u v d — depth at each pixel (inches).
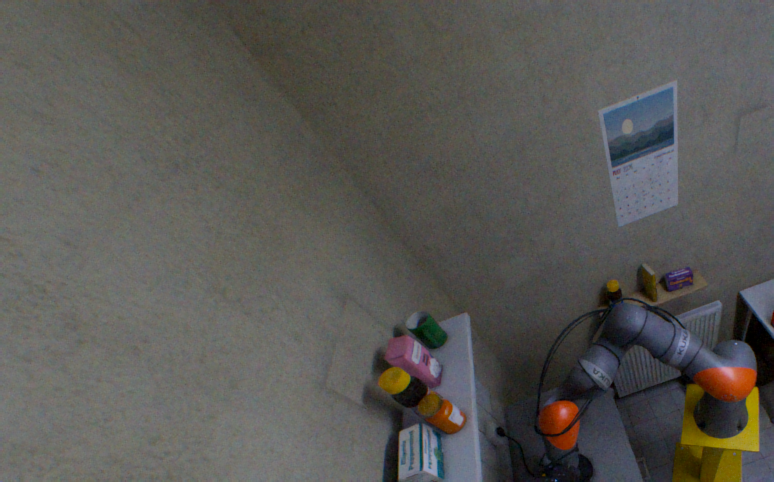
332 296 32.08
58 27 18.60
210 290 21.54
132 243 18.45
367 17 32.96
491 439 55.05
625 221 57.95
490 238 53.96
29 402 13.41
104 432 15.06
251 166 28.13
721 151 52.82
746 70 45.05
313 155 36.82
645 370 90.85
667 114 46.65
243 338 22.52
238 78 30.13
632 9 37.49
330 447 26.10
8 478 12.39
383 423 32.82
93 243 16.90
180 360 18.71
